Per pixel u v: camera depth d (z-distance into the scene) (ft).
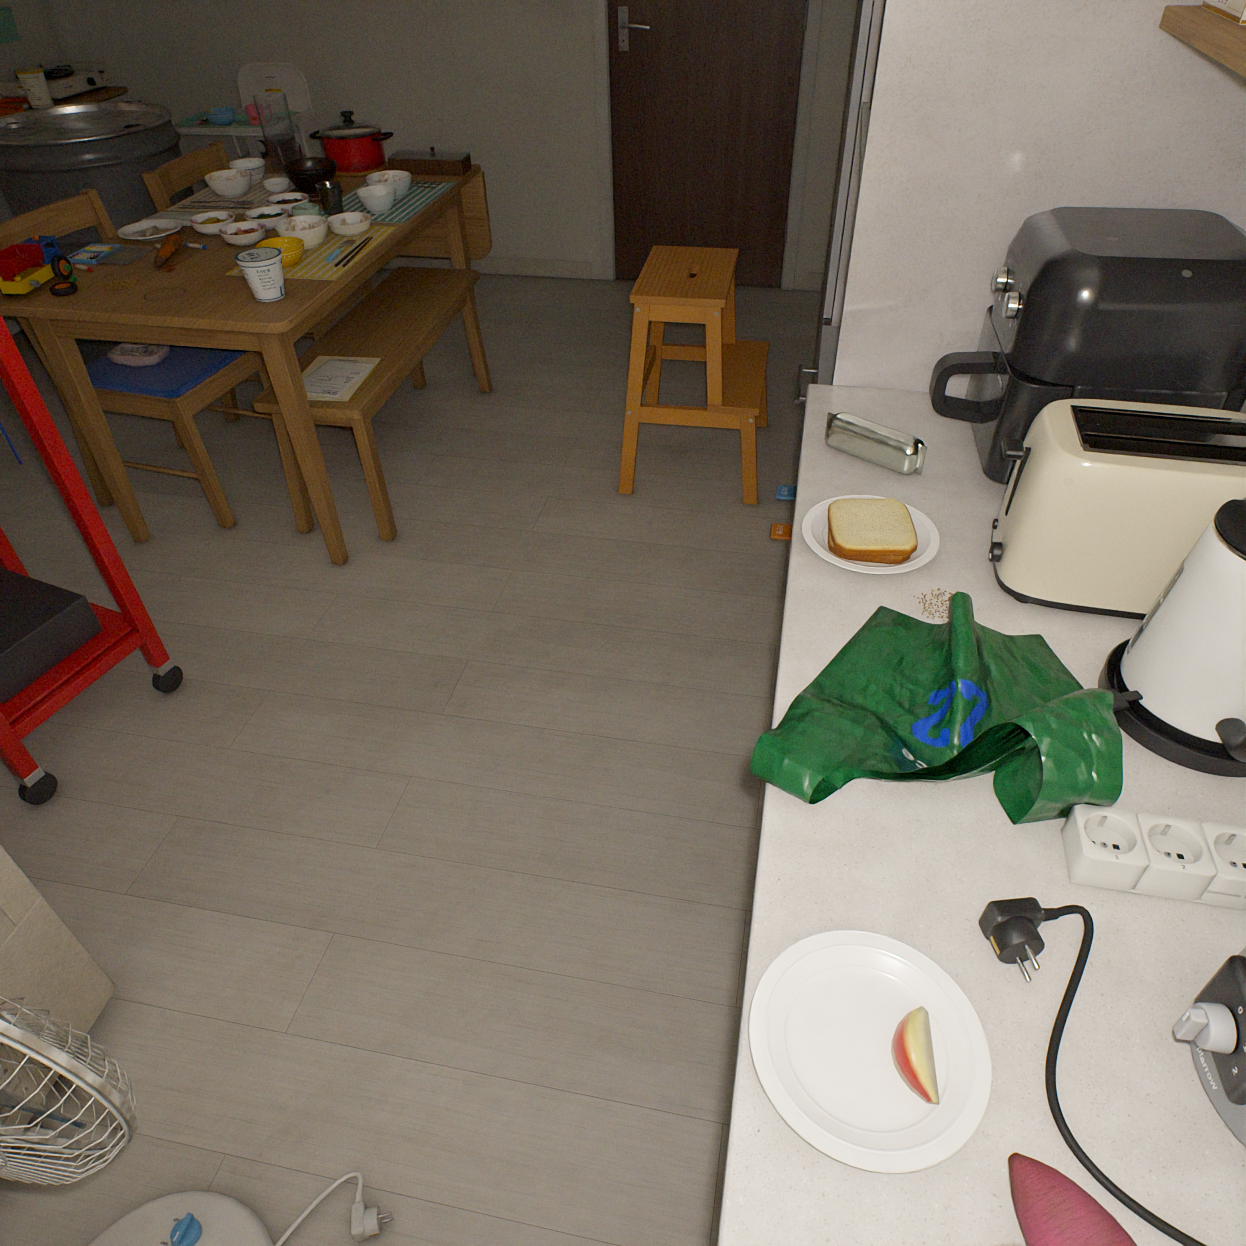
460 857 5.866
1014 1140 1.970
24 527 8.938
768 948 2.327
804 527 3.682
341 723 6.806
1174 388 3.459
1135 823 2.442
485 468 9.633
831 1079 2.054
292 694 7.056
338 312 9.911
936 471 4.101
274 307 6.842
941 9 3.666
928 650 3.163
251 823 6.110
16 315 7.000
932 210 4.153
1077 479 2.994
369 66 12.607
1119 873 2.383
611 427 10.273
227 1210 4.243
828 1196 1.895
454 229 10.147
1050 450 3.058
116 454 8.153
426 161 9.583
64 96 12.114
